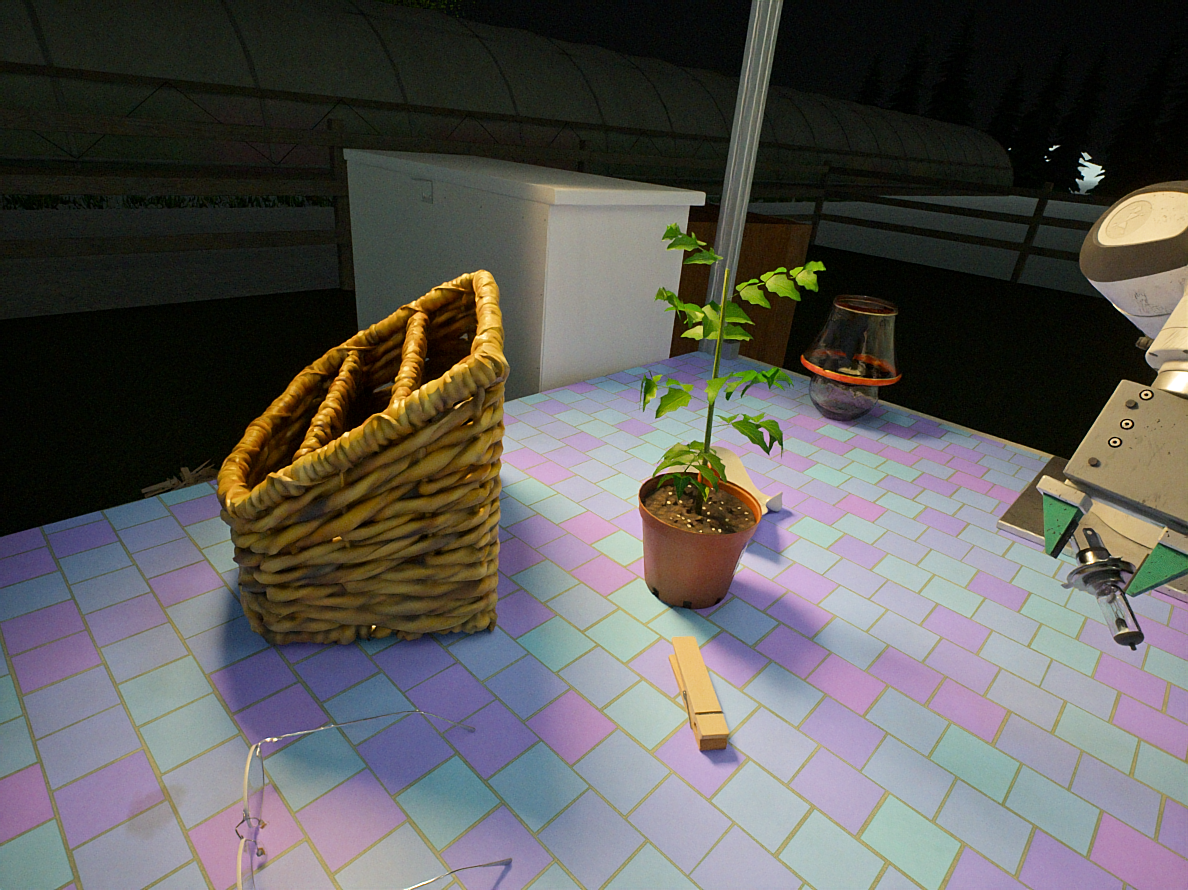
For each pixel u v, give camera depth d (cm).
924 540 79.9
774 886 40.9
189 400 273.8
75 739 46.0
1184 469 44.7
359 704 50.8
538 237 108.3
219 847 40.2
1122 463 47.0
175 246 378.3
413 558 53.8
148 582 61.4
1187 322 45.9
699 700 51.6
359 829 41.9
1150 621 69.0
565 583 66.5
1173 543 44.5
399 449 48.3
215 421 258.1
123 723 47.5
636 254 120.7
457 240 127.5
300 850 40.5
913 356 430.8
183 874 38.6
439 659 55.7
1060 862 43.9
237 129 379.6
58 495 202.7
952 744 52.1
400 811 43.3
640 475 89.1
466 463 49.7
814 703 54.8
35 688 49.6
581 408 108.8
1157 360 48.9
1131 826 46.8
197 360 316.0
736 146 126.5
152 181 360.1
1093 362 456.0
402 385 56.6
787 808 45.8
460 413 48.8
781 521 81.2
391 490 50.7
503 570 67.6
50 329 338.1
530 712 51.5
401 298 151.3
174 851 39.8
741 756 49.4
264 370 311.5
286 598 52.3
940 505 88.5
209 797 43.0
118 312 373.3
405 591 54.1
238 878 35.0
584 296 116.3
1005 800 47.9
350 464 48.2
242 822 38.8
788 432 107.0
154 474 218.5
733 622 63.2
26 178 324.1
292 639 54.9
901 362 415.6
